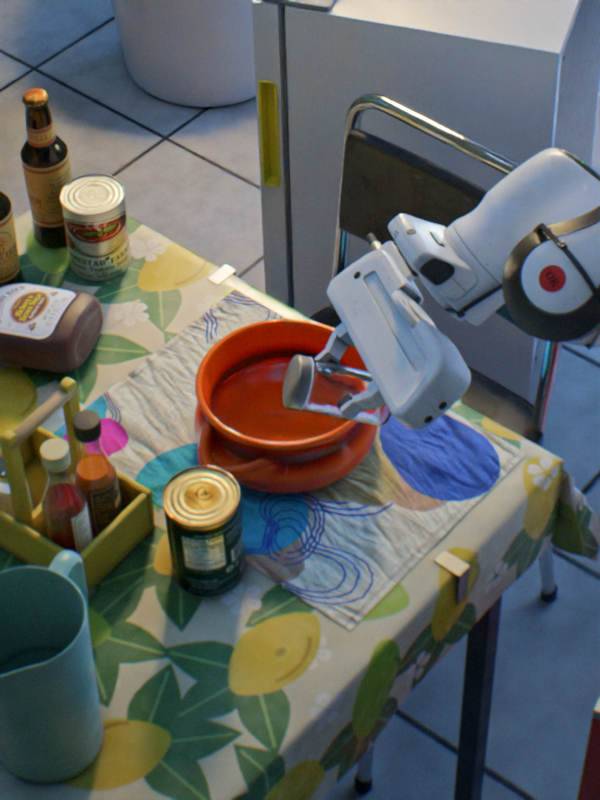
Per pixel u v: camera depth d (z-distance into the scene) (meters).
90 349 2.102
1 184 3.563
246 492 1.940
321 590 1.830
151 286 2.215
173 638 1.787
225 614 1.809
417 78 2.515
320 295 2.842
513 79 2.460
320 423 2.006
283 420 2.011
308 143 2.656
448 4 2.510
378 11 2.501
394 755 2.490
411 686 1.869
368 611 1.806
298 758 1.700
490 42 2.435
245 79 3.699
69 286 2.219
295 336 2.030
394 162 2.363
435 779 2.455
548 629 2.659
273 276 2.851
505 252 1.587
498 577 1.936
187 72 3.662
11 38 3.977
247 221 3.450
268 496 1.935
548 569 2.632
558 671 2.596
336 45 2.528
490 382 2.470
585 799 1.852
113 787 1.646
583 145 2.921
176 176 3.568
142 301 2.194
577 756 2.475
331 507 1.920
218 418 2.011
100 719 1.667
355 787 2.439
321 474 1.907
